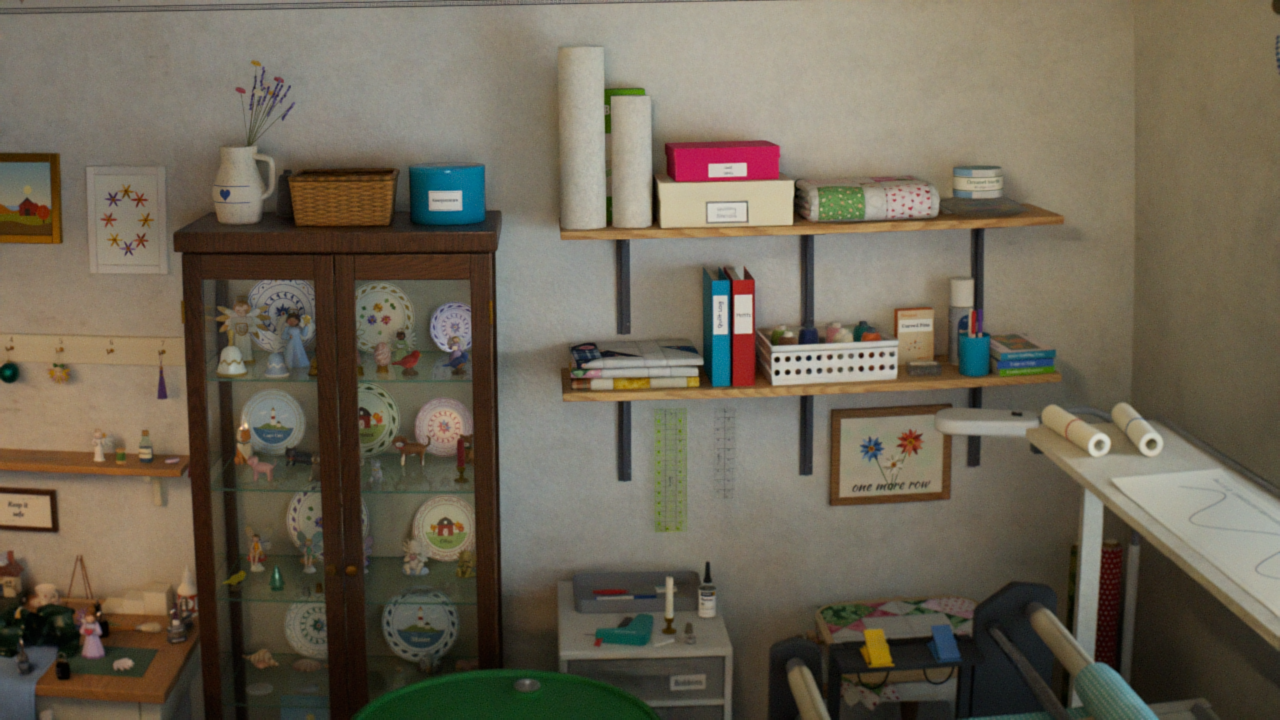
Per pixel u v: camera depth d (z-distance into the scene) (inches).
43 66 136.11
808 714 90.73
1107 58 132.98
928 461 132.21
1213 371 114.26
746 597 133.01
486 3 134.87
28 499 134.78
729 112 134.02
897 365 129.64
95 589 134.96
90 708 114.91
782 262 133.59
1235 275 110.83
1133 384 131.68
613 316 133.97
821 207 124.28
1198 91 118.53
